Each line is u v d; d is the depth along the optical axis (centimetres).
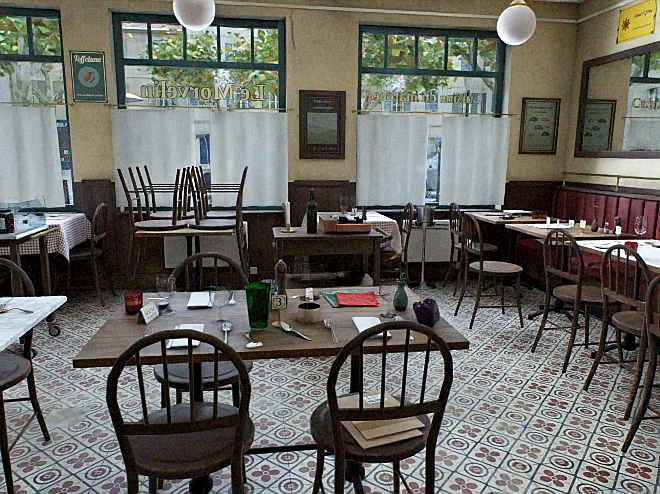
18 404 271.3
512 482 210.9
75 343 357.9
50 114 453.5
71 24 453.4
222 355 151.6
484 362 332.5
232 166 492.0
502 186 533.4
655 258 298.0
